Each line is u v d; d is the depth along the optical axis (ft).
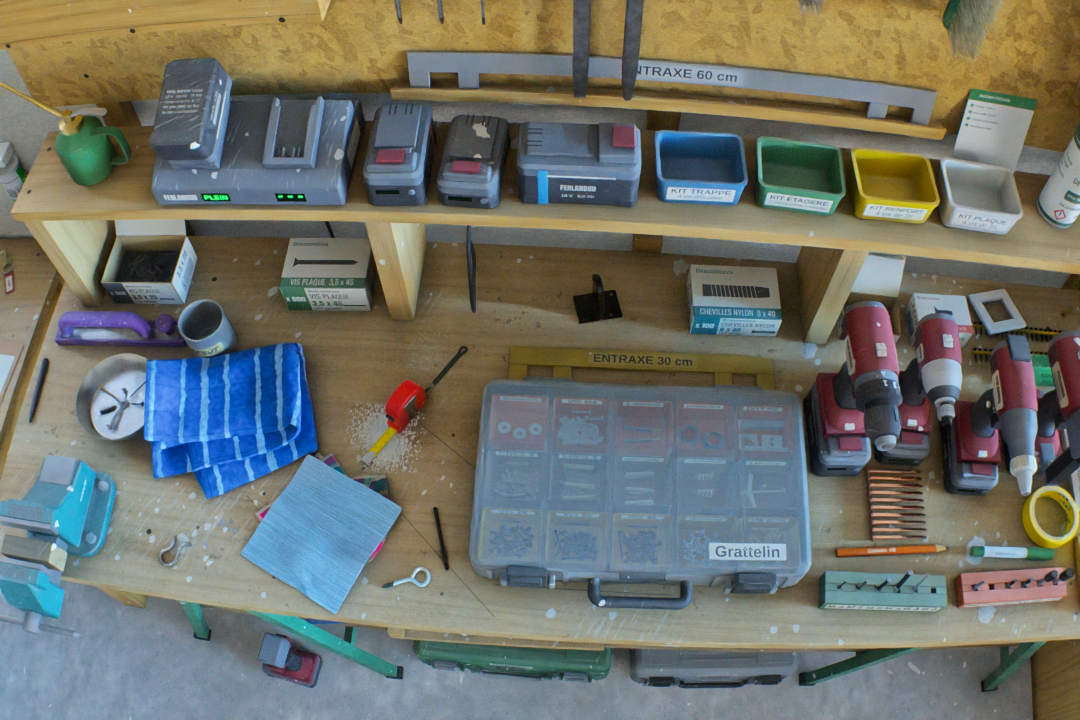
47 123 4.280
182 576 3.927
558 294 4.626
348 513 4.028
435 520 4.045
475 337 4.513
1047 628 3.690
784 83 3.580
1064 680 5.650
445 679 6.408
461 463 4.190
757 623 3.792
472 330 4.533
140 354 4.507
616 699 6.313
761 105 3.702
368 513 4.029
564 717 6.257
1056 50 3.180
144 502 4.105
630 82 3.568
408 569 3.947
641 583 3.840
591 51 3.575
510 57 3.610
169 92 3.452
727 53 3.509
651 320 4.543
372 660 6.040
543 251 4.758
